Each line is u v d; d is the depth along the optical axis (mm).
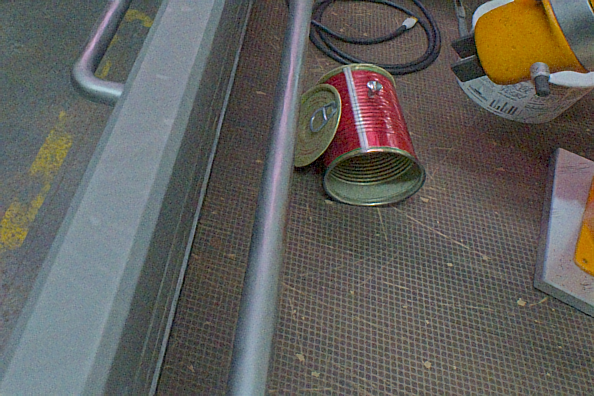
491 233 499
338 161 467
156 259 171
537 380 410
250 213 503
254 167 540
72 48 1463
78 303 122
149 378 335
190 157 223
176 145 159
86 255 130
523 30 377
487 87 597
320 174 538
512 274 471
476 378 409
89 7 1596
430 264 474
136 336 163
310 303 445
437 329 434
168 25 194
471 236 496
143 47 189
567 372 415
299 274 462
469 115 605
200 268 462
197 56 184
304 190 524
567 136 589
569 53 356
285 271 464
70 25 1532
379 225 500
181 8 202
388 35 688
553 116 594
